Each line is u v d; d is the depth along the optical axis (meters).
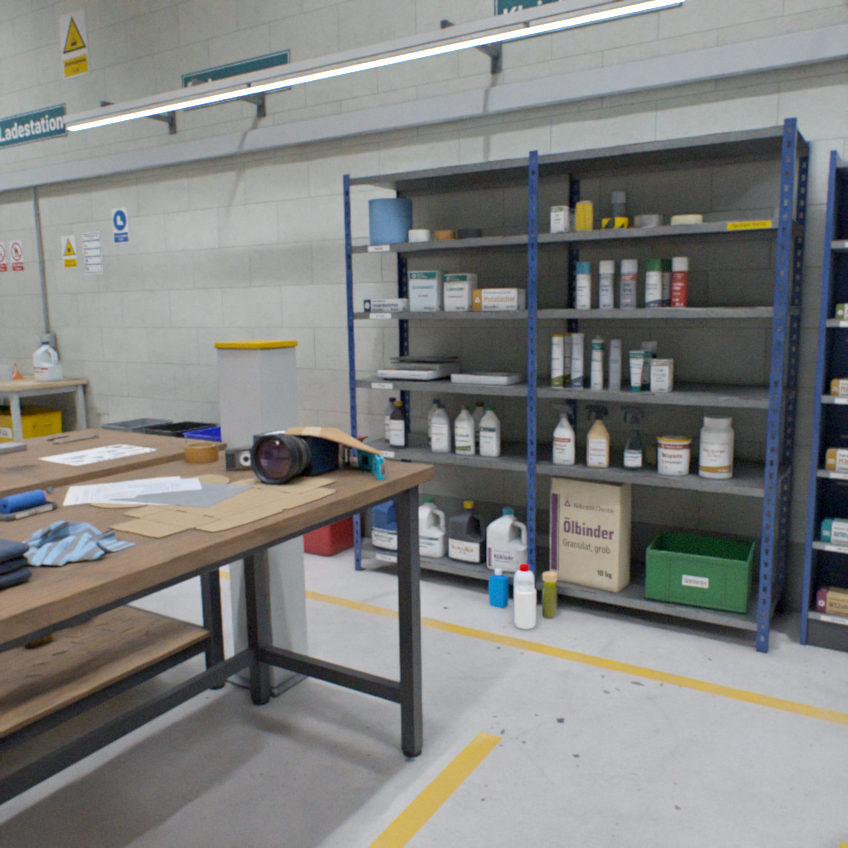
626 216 3.557
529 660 2.991
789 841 1.967
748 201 3.282
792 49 3.068
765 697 2.683
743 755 2.343
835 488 3.255
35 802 2.170
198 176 4.923
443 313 3.561
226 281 4.923
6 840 2.015
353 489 1.983
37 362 5.649
